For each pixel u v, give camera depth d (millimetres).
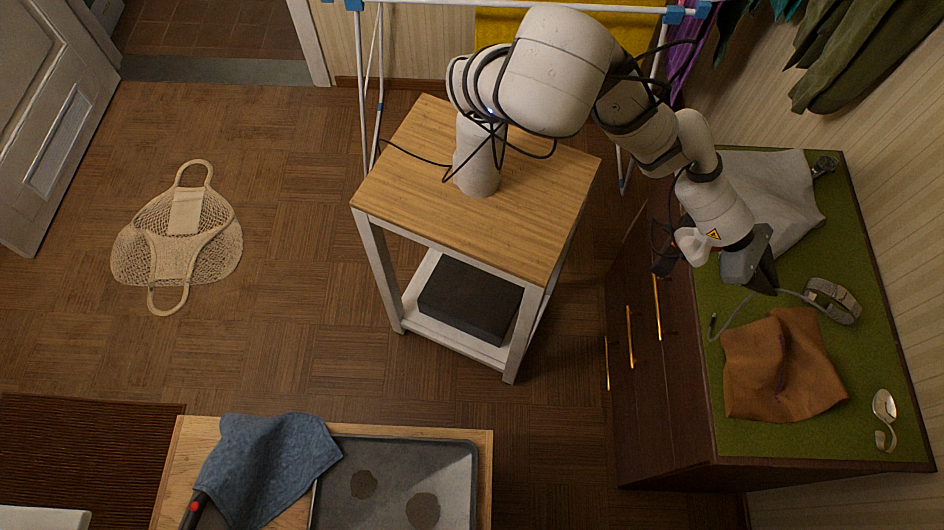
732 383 974
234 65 2404
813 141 1374
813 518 1304
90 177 2149
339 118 2289
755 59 1687
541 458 1720
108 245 2021
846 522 1188
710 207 772
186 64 2404
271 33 2497
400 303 1676
